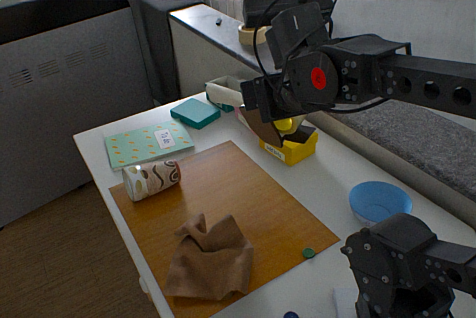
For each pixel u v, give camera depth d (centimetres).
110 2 169.2
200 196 80.9
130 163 90.2
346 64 37.8
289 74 45.3
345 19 228.1
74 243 171.6
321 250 67.7
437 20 179.7
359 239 45.1
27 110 163.1
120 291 150.4
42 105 166.4
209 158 91.2
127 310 143.7
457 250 38.9
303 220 73.5
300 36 45.3
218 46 133.9
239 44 130.3
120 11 172.4
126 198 82.1
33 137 169.6
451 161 75.0
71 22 161.7
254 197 79.4
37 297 151.0
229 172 86.5
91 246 169.5
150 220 76.4
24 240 175.2
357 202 74.7
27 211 182.5
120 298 147.9
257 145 94.1
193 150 94.4
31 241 174.4
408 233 43.2
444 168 73.6
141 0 184.8
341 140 96.5
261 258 67.2
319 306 59.6
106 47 174.9
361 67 36.8
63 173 186.9
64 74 167.2
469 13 166.4
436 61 33.9
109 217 182.8
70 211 188.1
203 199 80.1
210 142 96.6
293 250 68.1
